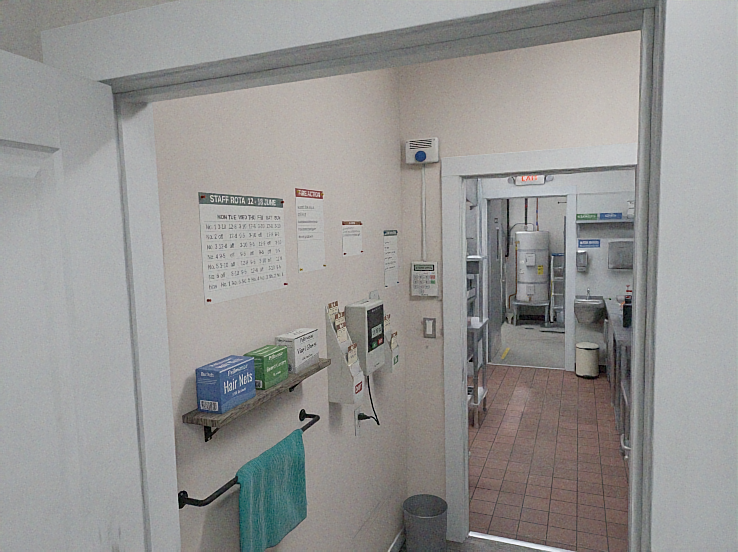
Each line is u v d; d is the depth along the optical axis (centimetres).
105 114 88.9
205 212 139.1
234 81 86.6
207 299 139.9
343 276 221.2
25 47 94.1
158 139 123.6
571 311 625.4
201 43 81.1
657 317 61.7
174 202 128.6
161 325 107.4
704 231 59.1
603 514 322.8
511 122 266.4
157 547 105.7
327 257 207.0
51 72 78.9
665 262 60.8
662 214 60.4
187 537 134.5
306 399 192.3
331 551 213.6
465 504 300.7
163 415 108.3
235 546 153.4
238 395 137.8
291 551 183.6
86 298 85.1
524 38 69.7
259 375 150.3
